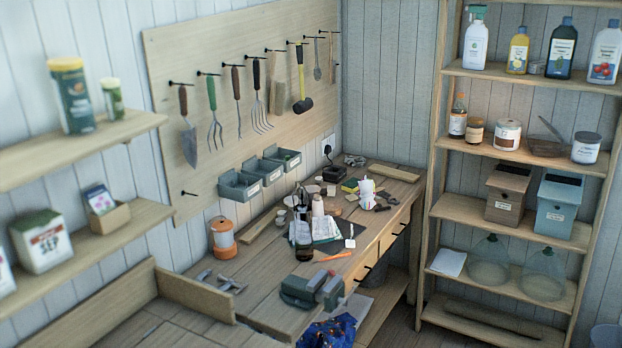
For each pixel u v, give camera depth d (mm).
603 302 2578
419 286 2765
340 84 2805
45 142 1315
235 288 1888
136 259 1761
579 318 2677
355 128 2890
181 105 1713
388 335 2883
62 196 1463
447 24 2415
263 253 2085
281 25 2194
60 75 1274
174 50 1699
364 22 2614
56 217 1333
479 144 2366
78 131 1341
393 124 2762
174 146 1790
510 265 2723
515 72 2154
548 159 2210
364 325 2653
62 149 1272
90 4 1416
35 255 1307
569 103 2290
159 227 1825
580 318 2674
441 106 2589
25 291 1272
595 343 2576
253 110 2146
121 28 1518
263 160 2234
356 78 2762
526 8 2224
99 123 1435
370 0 2553
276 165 2208
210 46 1844
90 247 1441
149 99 1666
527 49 2106
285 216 2299
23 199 1364
